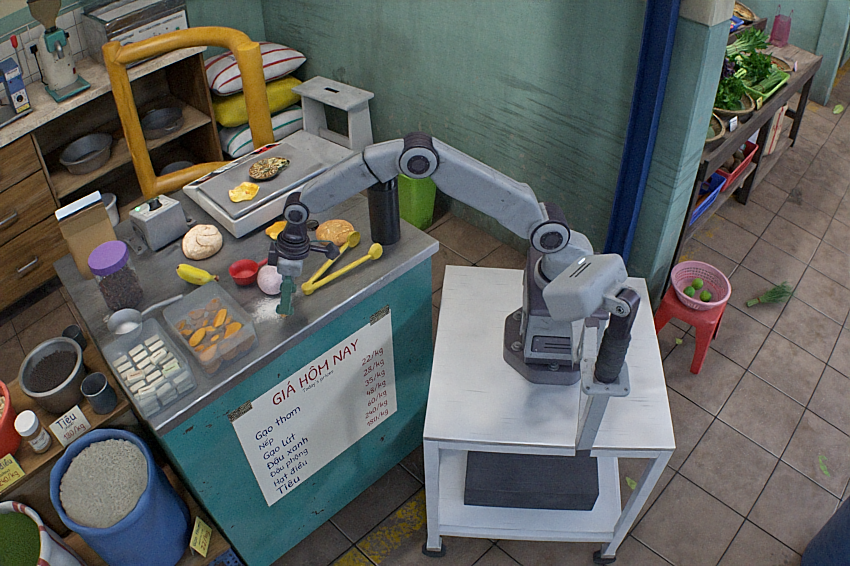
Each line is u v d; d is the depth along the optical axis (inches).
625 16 68.88
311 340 51.28
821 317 95.65
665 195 76.98
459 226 112.72
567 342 49.70
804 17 153.81
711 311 83.08
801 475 73.24
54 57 82.34
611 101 77.66
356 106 109.40
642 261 85.69
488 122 96.39
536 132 90.31
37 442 48.90
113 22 83.72
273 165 60.07
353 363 57.51
